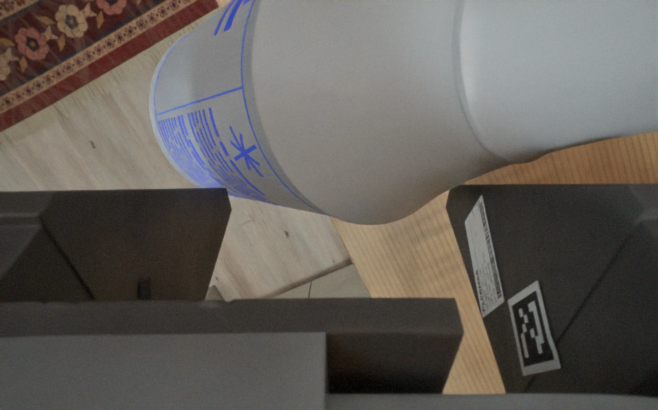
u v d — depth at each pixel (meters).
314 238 1.309
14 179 1.287
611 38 0.059
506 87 0.071
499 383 0.363
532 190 0.086
